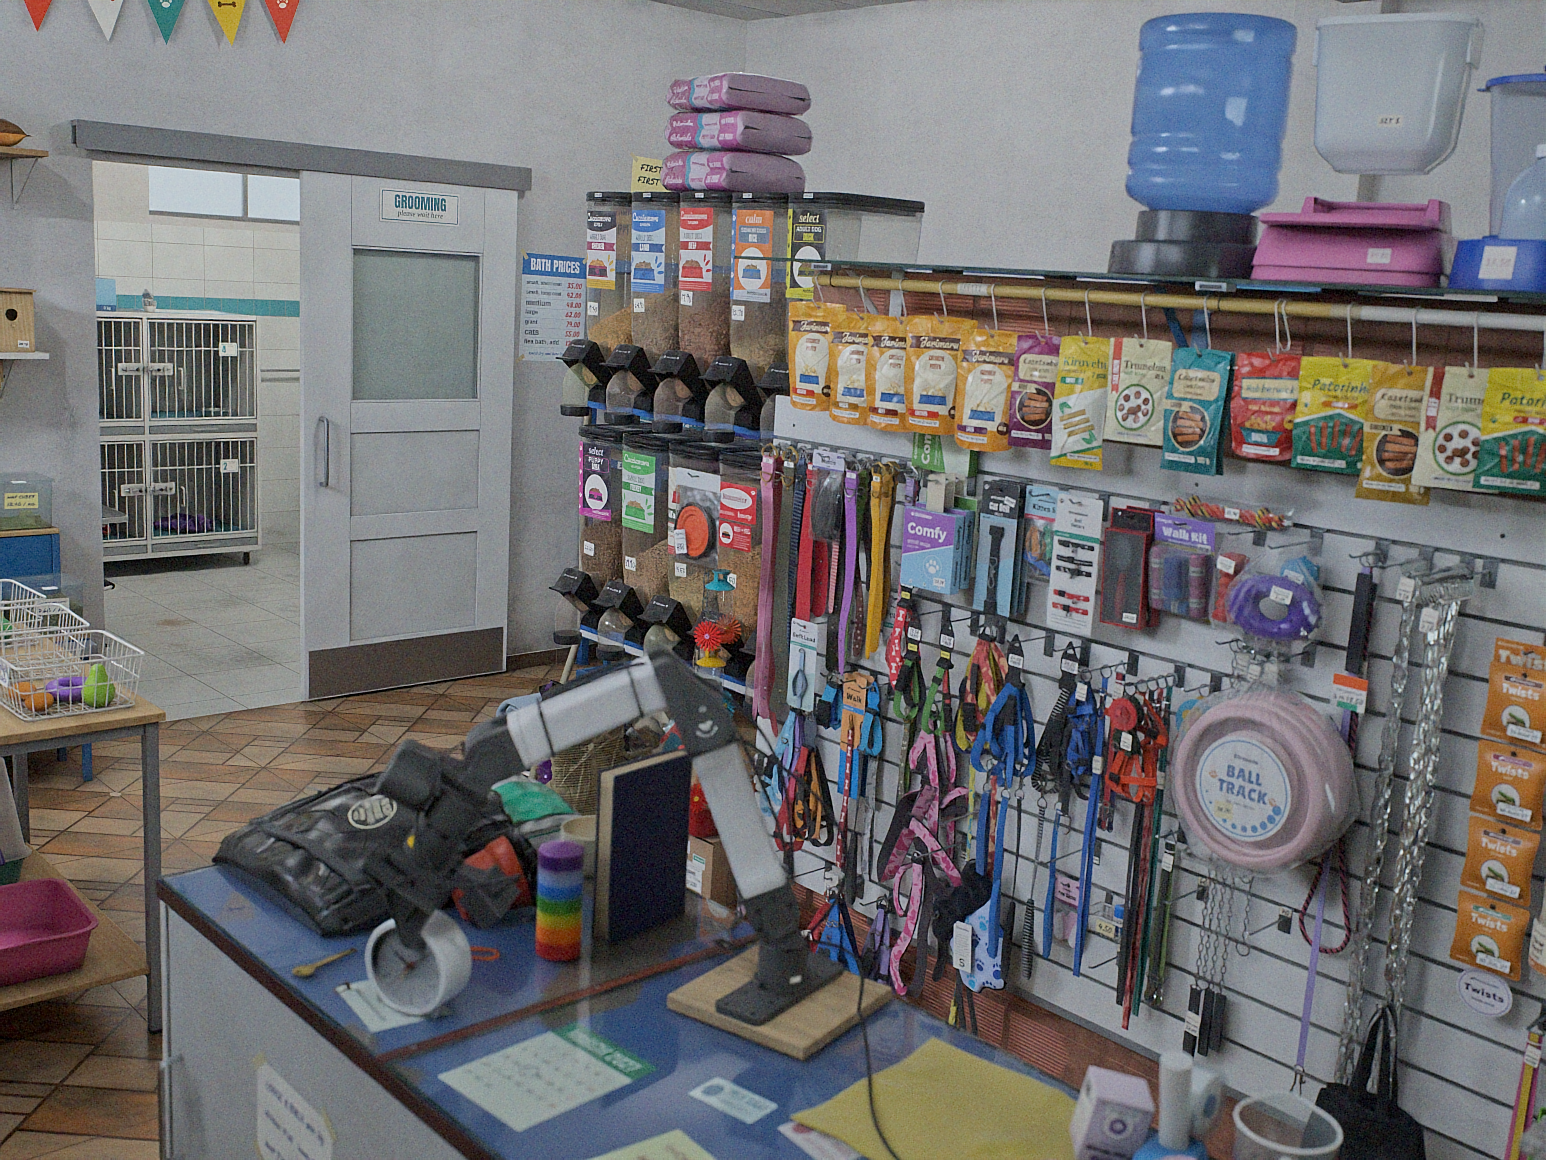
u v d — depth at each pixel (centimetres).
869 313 354.1
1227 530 273.6
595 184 683.7
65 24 527.2
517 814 234.2
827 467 351.4
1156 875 304.7
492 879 184.1
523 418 680.4
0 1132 317.9
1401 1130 252.6
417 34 614.3
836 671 357.3
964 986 351.1
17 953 342.5
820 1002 191.8
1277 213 246.4
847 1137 164.9
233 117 571.3
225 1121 213.7
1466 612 254.9
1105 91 583.0
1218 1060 297.9
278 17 573.9
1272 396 258.9
